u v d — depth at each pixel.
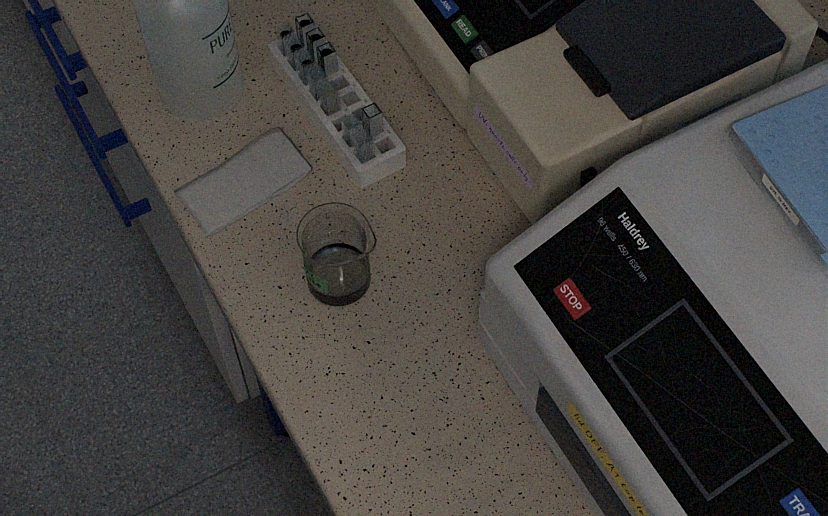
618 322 0.807
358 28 1.132
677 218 0.815
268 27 1.134
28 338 1.992
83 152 2.180
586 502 0.885
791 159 0.819
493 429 0.929
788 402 0.753
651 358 0.792
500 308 0.869
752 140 0.827
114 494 1.857
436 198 1.036
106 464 1.881
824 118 0.836
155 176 1.051
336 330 0.973
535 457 0.918
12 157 2.176
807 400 0.750
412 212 1.029
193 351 1.978
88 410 1.927
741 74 0.976
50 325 2.004
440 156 1.058
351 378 0.952
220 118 1.081
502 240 1.015
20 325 2.005
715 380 0.773
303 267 1.003
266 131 1.073
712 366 0.776
